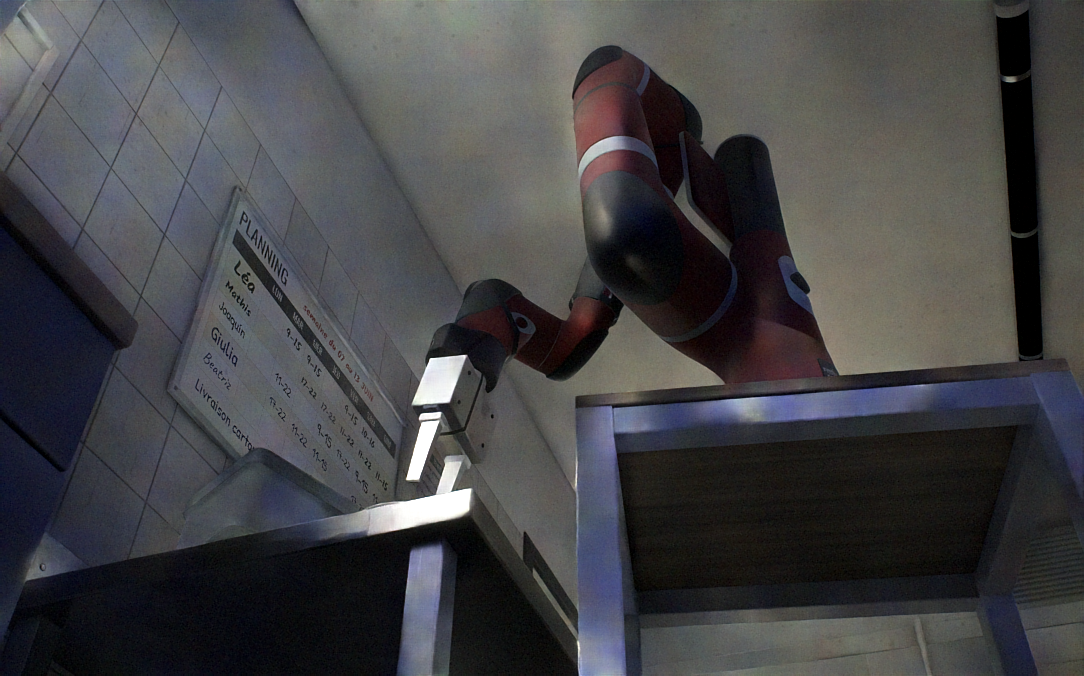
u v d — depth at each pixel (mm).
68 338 863
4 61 1568
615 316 1624
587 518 967
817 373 1212
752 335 1292
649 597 1294
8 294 811
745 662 4132
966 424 1009
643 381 3581
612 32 2648
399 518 1151
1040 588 3938
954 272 3195
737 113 2809
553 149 2907
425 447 1351
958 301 3280
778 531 1206
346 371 2400
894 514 1177
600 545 946
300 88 2528
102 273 1670
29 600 1278
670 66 2713
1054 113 2786
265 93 2348
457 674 1372
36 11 1664
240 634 1309
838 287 3250
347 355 2423
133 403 1669
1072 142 2850
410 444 2663
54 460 820
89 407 868
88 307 891
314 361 2264
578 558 940
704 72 2723
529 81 2755
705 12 2603
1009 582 1207
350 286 2539
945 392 1007
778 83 2741
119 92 1825
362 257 2646
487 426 1466
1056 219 3040
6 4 1383
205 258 1963
